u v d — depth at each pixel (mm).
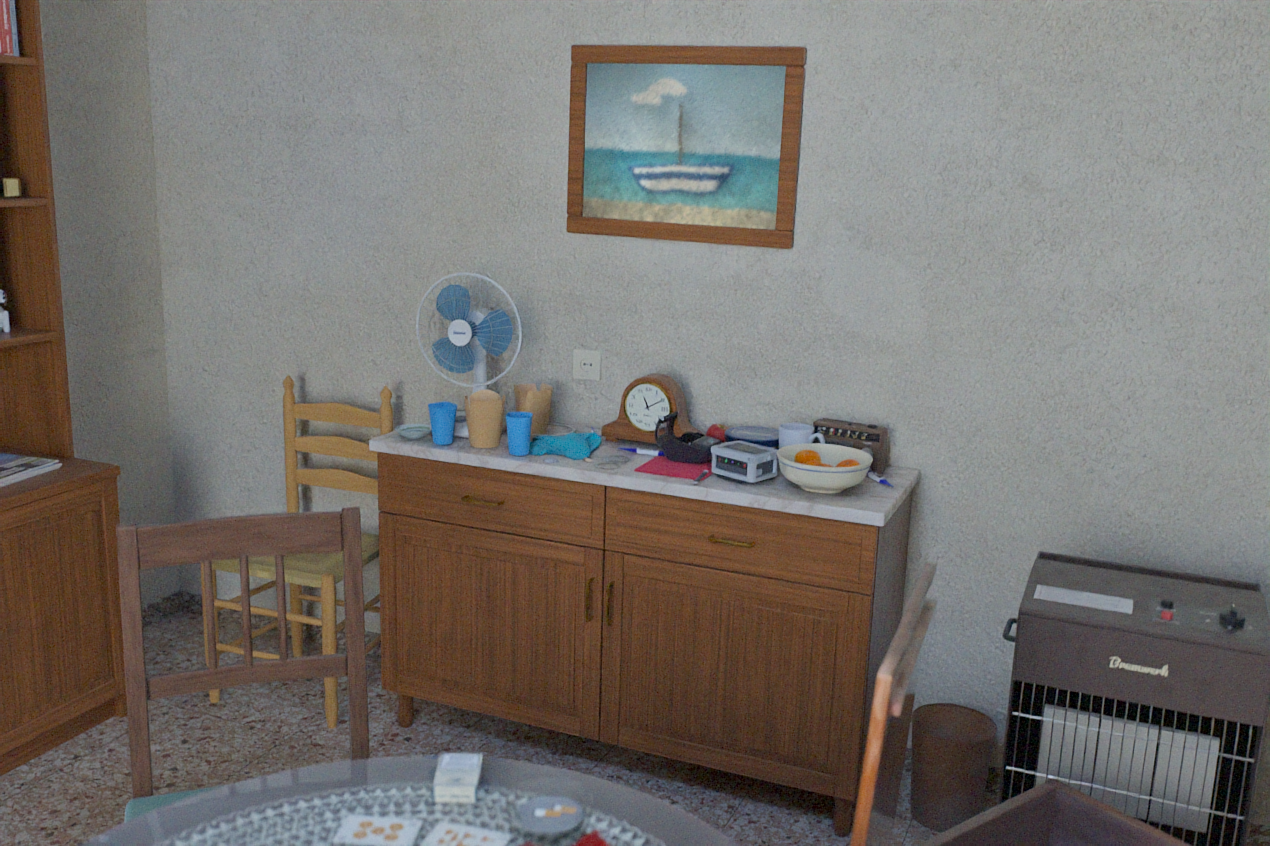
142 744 2061
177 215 3746
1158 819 2200
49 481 2987
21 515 2901
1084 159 2695
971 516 2952
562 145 3188
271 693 3485
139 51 3635
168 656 3709
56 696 3065
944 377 2912
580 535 2912
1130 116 2641
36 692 3005
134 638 2038
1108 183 2685
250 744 3190
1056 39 2669
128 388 3749
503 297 3347
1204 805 2163
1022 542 2915
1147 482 2776
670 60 2997
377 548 3453
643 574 2865
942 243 2852
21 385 3215
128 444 3775
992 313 2838
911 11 2778
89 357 3596
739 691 2827
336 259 3543
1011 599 2953
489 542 3020
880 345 2958
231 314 3739
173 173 3720
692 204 3061
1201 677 2083
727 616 2801
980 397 2887
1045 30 2675
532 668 3046
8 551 2881
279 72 3494
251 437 3804
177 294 3808
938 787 2848
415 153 3368
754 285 3055
